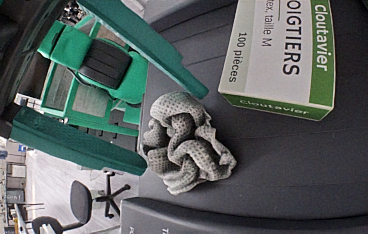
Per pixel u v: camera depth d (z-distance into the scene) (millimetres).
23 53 66
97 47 366
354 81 99
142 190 188
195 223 117
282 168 119
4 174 4075
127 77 460
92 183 1933
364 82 94
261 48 111
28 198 4040
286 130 125
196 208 149
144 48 98
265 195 120
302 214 101
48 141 92
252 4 122
